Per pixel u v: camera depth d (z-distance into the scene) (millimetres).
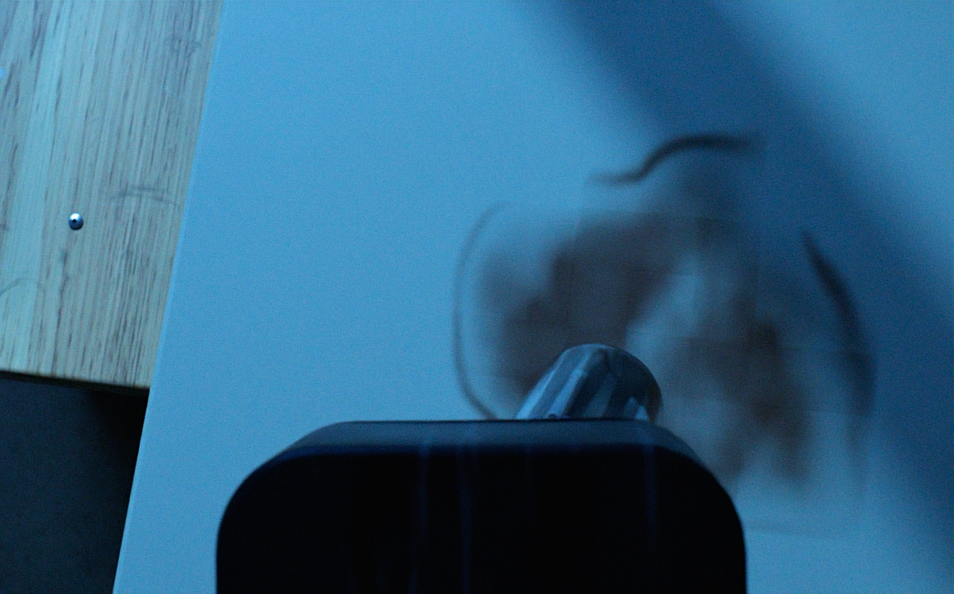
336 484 134
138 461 429
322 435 145
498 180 432
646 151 424
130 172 781
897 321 389
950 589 361
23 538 1184
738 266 406
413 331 422
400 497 134
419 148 441
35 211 787
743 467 386
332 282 433
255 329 434
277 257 440
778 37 426
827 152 410
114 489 1181
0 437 1221
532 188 428
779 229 406
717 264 407
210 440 425
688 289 407
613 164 425
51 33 823
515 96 440
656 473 130
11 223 788
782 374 392
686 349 401
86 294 763
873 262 396
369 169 443
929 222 396
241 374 430
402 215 435
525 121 436
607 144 427
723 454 388
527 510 131
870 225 400
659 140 424
